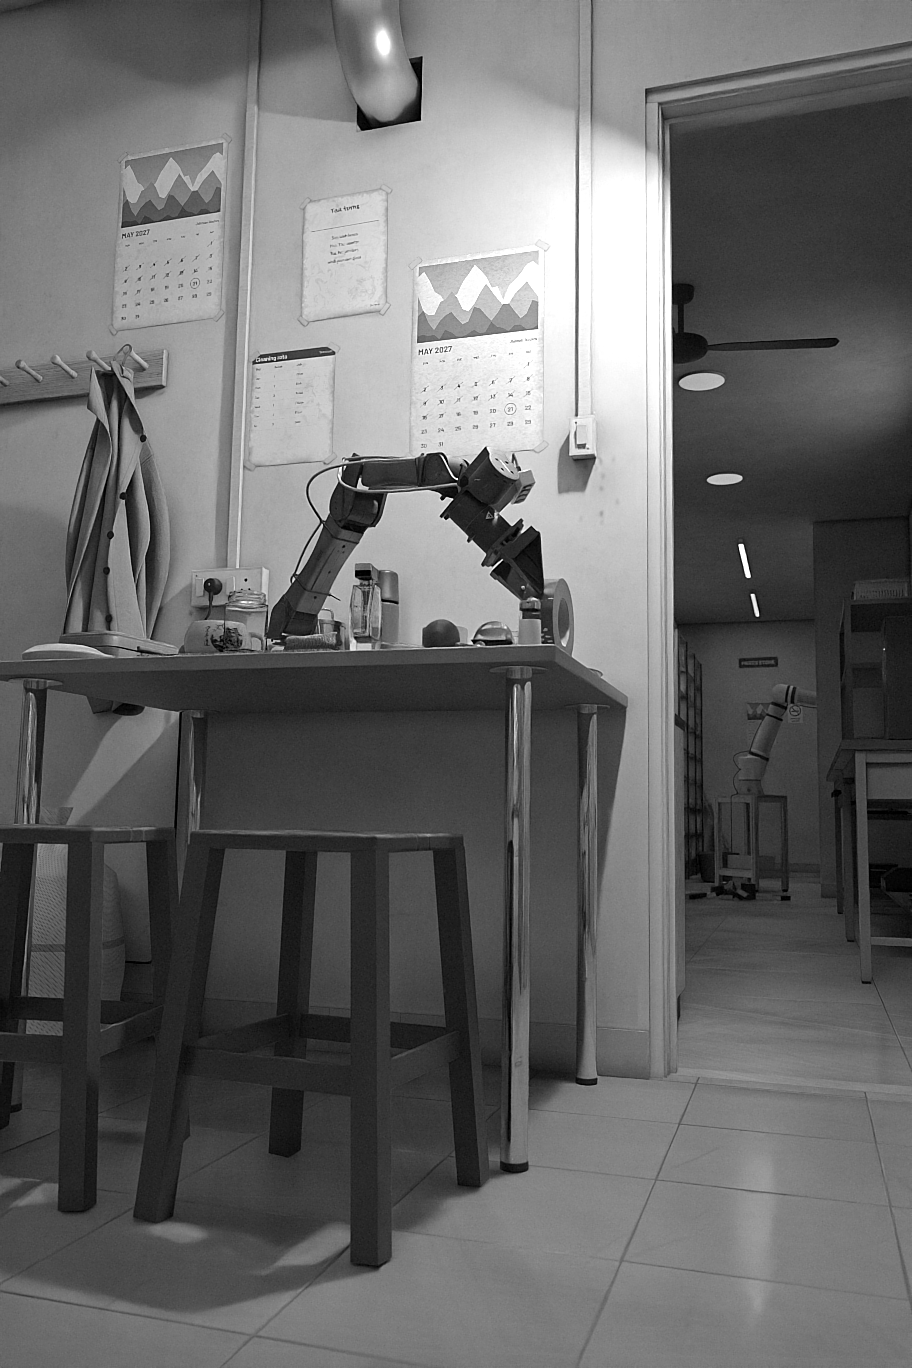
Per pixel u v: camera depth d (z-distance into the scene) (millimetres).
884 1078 2183
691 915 5897
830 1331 1090
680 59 2373
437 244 2493
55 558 2702
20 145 2894
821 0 2295
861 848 3525
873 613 6694
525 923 1607
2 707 2696
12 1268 1206
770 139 3463
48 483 2736
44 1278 1182
